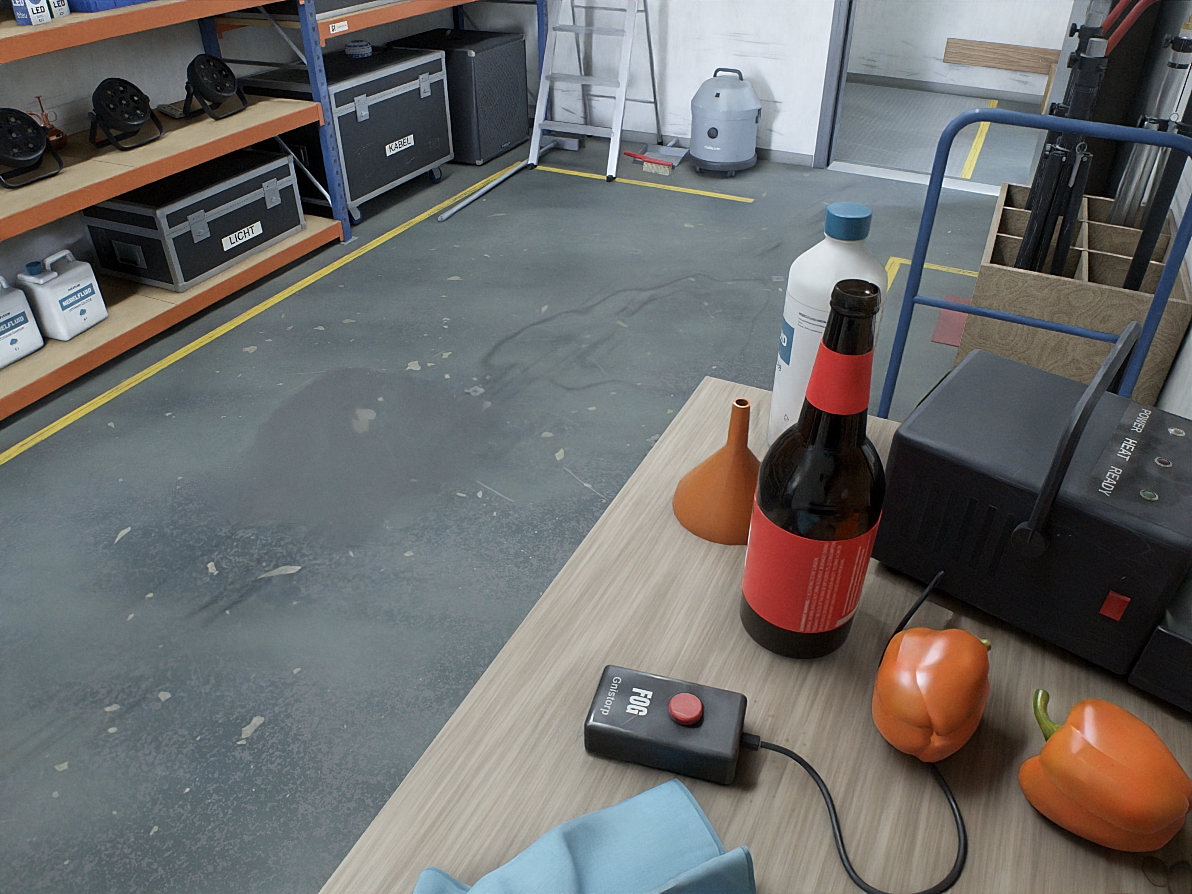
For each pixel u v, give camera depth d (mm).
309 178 3481
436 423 2448
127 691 1668
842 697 593
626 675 574
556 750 560
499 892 443
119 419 2474
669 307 3047
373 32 4198
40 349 2625
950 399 651
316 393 2581
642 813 513
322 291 3175
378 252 3474
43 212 2360
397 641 1781
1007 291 1849
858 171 4319
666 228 3671
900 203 3940
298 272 3320
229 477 2243
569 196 4009
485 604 1868
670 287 3184
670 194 4028
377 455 2318
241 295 3156
